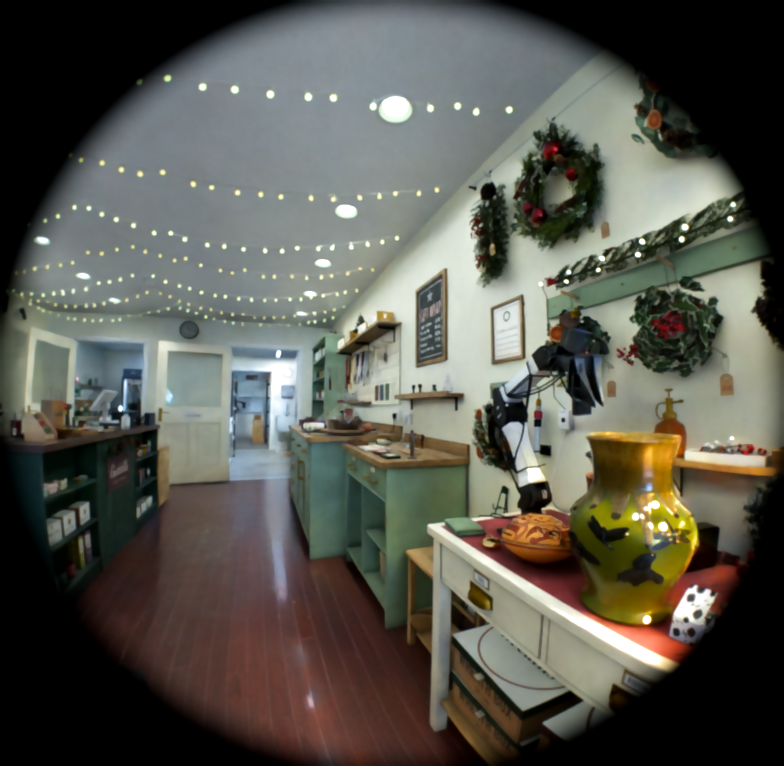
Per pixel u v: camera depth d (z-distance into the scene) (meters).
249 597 1.886
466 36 1.052
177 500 3.839
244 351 8.162
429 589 1.732
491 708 0.818
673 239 0.840
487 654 0.931
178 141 1.535
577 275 1.164
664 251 0.918
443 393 1.907
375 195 2.100
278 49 1.093
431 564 1.410
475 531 1.001
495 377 1.667
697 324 0.778
